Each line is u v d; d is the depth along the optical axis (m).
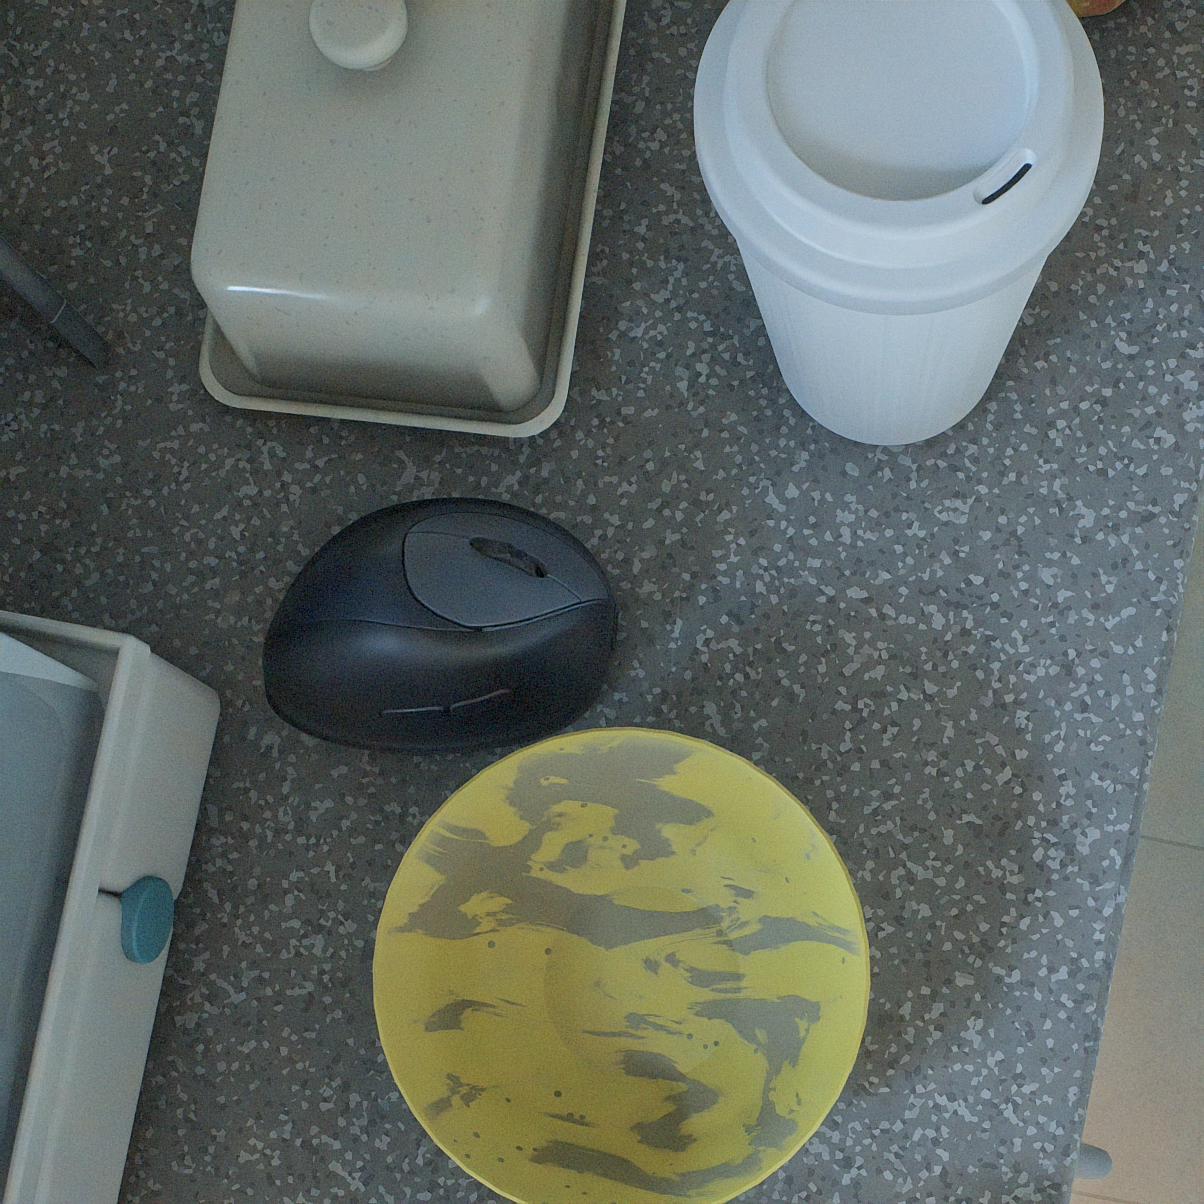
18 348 0.489
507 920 0.466
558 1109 0.463
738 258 0.489
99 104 0.492
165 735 0.440
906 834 0.483
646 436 0.487
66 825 0.420
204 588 0.486
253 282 0.427
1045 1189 0.479
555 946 0.475
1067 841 0.483
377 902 0.483
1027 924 0.482
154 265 0.490
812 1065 0.443
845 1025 0.434
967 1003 0.481
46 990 0.408
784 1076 0.454
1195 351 0.488
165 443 0.488
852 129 0.359
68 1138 0.429
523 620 0.432
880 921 0.482
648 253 0.489
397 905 0.432
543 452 0.487
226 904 0.483
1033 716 0.484
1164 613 0.485
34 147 0.491
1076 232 0.489
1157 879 1.395
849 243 0.359
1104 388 0.488
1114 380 0.488
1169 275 0.489
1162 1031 1.391
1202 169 0.490
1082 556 0.486
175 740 0.446
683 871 0.472
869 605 0.485
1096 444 0.487
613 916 0.475
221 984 0.482
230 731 0.485
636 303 0.489
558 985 0.475
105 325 0.489
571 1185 0.438
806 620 0.485
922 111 0.361
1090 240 0.489
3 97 0.492
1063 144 0.360
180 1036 0.481
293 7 0.429
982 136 0.362
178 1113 0.481
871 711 0.484
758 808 0.442
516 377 0.466
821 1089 0.434
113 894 0.440
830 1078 0.432
